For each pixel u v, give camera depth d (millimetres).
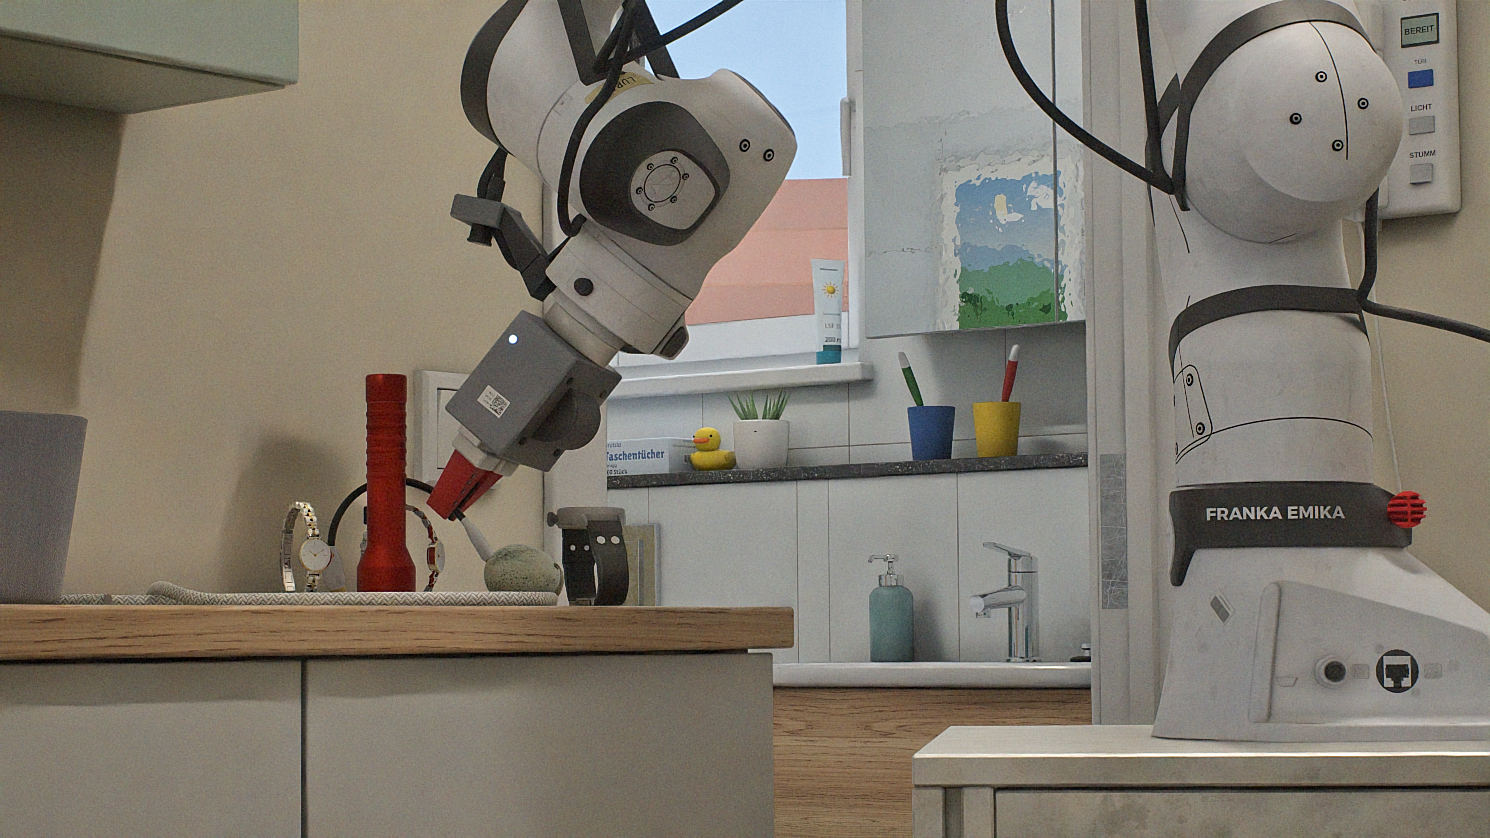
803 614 4803
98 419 1980
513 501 2281
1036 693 4002
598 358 2024
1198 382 1736
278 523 2097
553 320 2022
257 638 1589
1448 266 2997
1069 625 4503
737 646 1896
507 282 2287
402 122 2209
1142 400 3095
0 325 1923
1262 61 1662
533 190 2315
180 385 2035
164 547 2018
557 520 1904
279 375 2105
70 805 1502
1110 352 3136
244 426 2077
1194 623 1727
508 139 1975
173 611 1546
